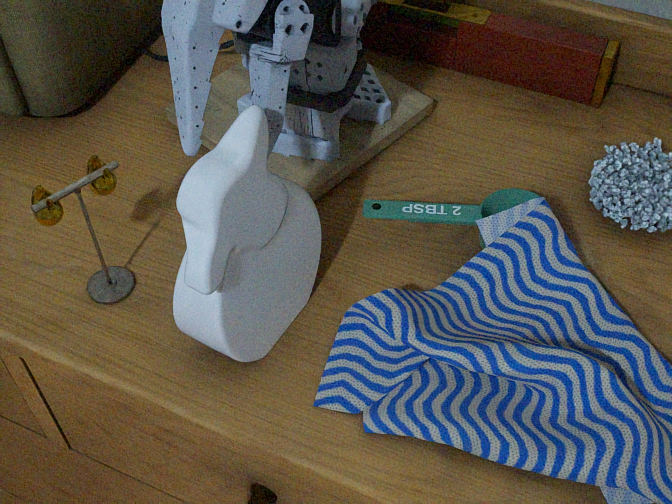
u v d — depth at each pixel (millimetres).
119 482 708
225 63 708
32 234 587
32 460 778
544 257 539
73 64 631
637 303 540
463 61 685
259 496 569
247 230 452
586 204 597
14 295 553
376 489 462
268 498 570
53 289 556
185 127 433
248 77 672
